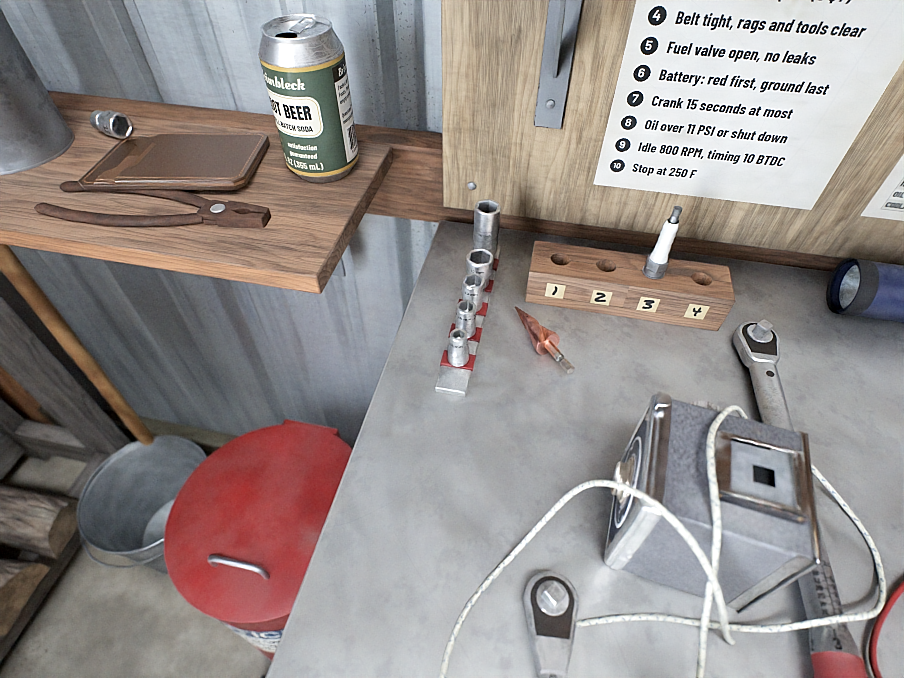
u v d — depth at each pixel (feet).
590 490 1.190
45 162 1.644
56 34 1.825
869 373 1.410
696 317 1.485
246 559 2.473
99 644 3.439
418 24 1.587
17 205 1.497
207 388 3.494
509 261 1.711
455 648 0.983
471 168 1.663
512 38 1.360
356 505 1.166
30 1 1.756
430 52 1.602
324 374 3.062
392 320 2.572
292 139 1.452
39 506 3.333
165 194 1.497
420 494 1.183
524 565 1.082
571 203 1.679
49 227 1.430
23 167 1.611
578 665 0.965
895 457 1.245
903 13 1.153
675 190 1.570
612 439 1.277
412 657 0.973
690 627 1.007
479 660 0.970
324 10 1.578
